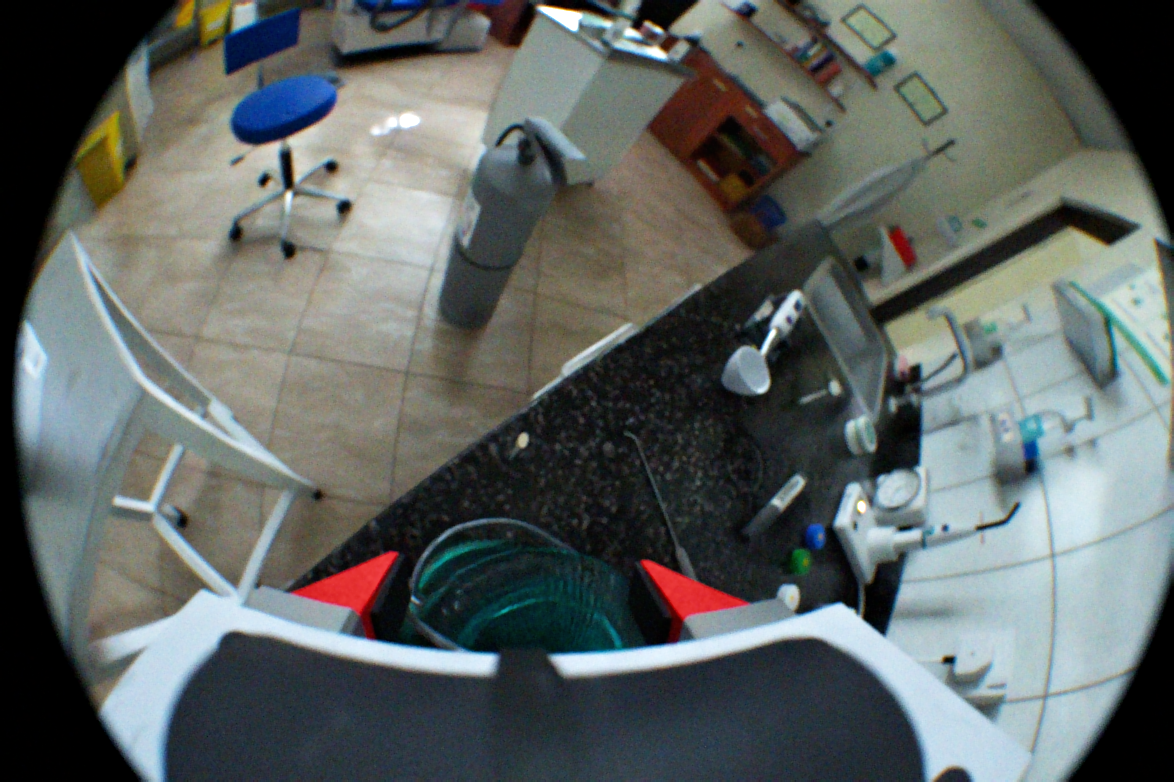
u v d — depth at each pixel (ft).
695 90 6.132
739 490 1.165
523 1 5.054
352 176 3.579
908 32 2.851
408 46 4.422
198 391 1.614
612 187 5.966
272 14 2.693
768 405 1.380
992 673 0.526
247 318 2.600
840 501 1.502
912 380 2.627
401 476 3.151
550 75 3.119
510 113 3.790
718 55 6.151
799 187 7.244
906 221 5.861
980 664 0.568
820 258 2.342
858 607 1.402
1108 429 0.558
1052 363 1.190
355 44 3.413
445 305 3.664
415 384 3.461
